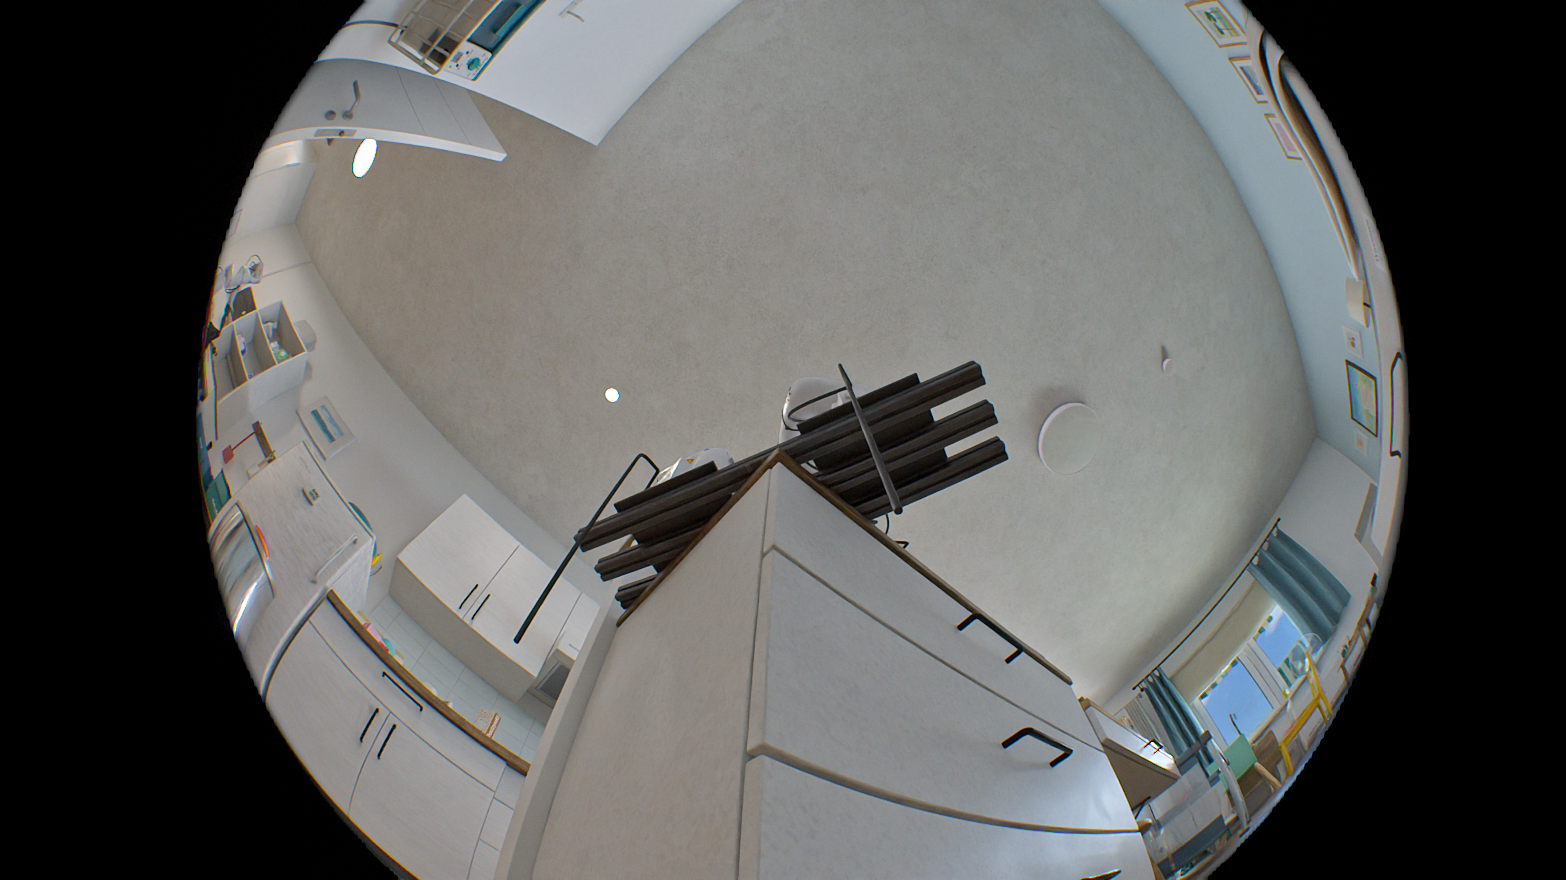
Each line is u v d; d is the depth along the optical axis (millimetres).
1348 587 1516
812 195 2276
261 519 710
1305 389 2620
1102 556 2988
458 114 1285
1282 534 2702
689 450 2677
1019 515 2850
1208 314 2446
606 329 2460
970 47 1988
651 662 489
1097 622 3198
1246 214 2188
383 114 784
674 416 2616
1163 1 1198
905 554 702
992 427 2667
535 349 2479
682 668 410
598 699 548
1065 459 2668
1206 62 1376
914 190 2269
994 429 2671
